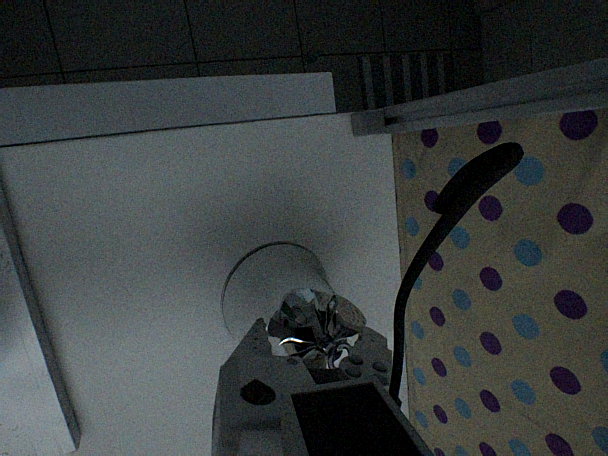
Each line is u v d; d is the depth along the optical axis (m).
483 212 0.218
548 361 0.197
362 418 0.087
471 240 0.231
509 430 0.231
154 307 0.221
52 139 0.188
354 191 0.274
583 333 0.176
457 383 0.269
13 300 0.177
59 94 0.186
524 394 0.215
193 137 0.217
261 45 1.020
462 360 0.260
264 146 0.238
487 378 0.241
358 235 0.282
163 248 0.218
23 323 0.181
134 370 0.221
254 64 1.020
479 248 0.226
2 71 0.772
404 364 0.326
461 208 0.057
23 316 0.180
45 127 0.186
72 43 0.822
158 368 0.227
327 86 0.255
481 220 0.221
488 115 0.181
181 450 0.242
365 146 0.273
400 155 0.278
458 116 0.198
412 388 0.326
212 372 0.244
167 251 0.220
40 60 0.801
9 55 0.774
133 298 0.215
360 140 0.270
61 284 0.197
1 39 0.763
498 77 1.358
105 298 0.208
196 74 0.955
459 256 0.243
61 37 0.811
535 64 1.227
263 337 0.172
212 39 0.960
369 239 0.287
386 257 0.298
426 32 1.273
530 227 0.192
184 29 0.925
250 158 0.235
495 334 0.228
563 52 1.132
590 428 0.181
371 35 1.175
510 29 1.269
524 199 0.192
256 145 0.235
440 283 0.266
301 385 0.122
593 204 0.161
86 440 0.213
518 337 0.212
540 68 1.215
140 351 0.221
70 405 0.207
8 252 0.174
